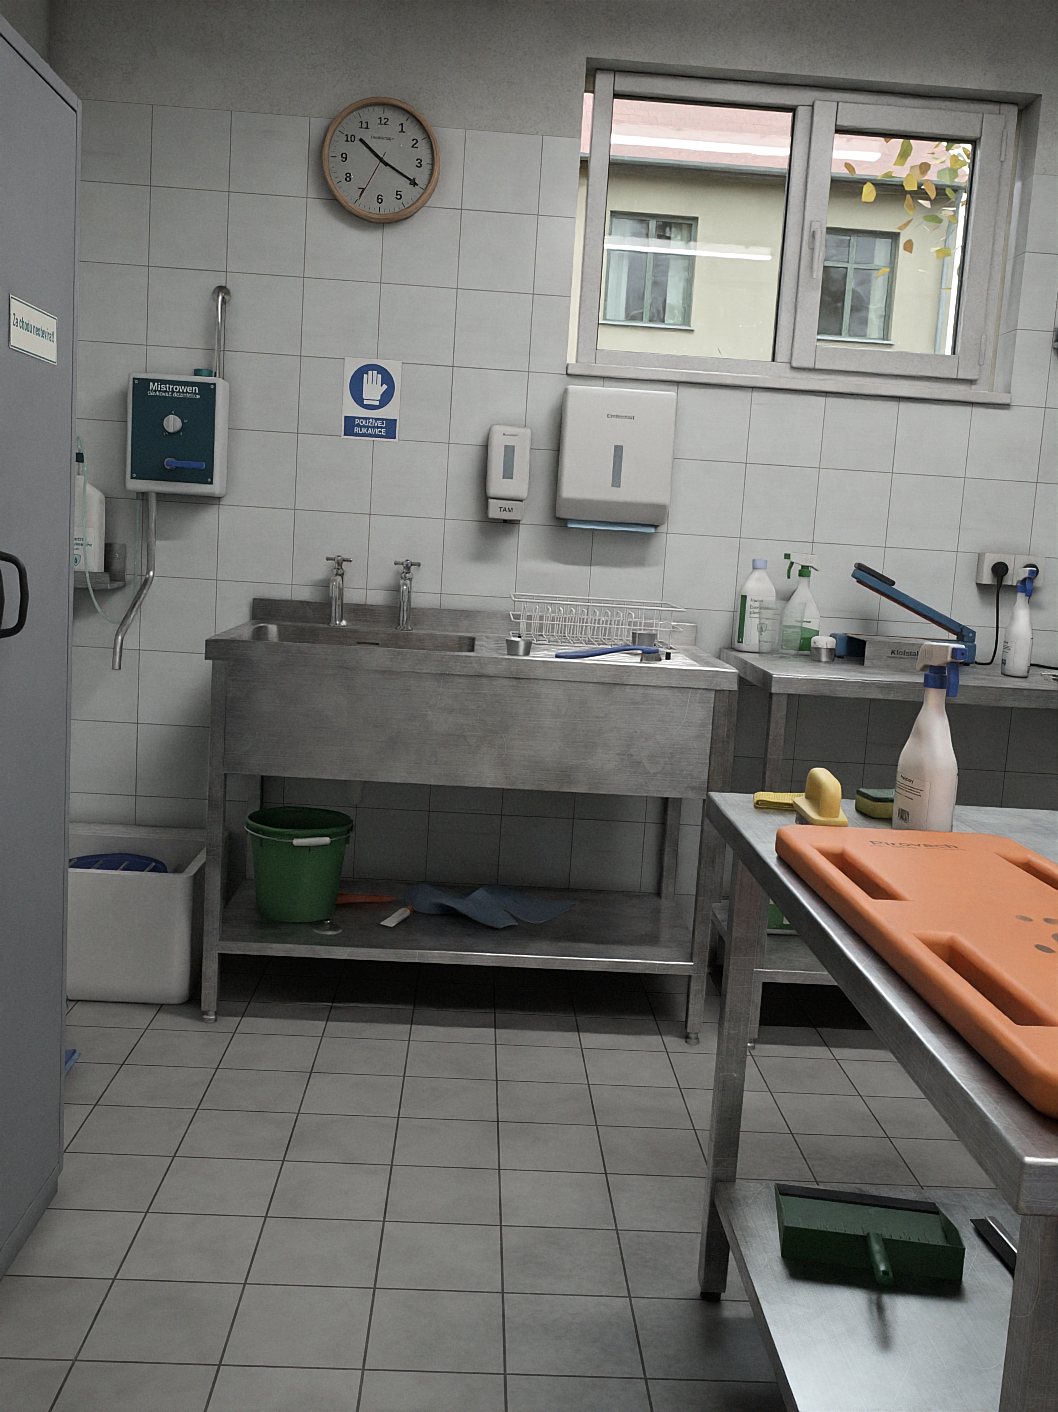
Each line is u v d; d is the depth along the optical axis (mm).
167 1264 2076
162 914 3127
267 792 3605
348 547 3527
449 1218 2268
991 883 1425
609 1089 2839
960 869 1480
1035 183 3476
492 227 3433
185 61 3349
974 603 3617
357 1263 2113
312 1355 1874
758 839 1726
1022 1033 977
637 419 3384
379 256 3431
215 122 3371
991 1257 1864
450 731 2982
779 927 3358
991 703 2988
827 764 3660
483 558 3545
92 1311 1943
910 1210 1972
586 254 3525
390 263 3435
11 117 1755
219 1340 1894
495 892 3478
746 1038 2009
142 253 3406
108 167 3374
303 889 3193
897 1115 2800
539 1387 1835
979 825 1908
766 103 3500
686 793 3023
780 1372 1594
